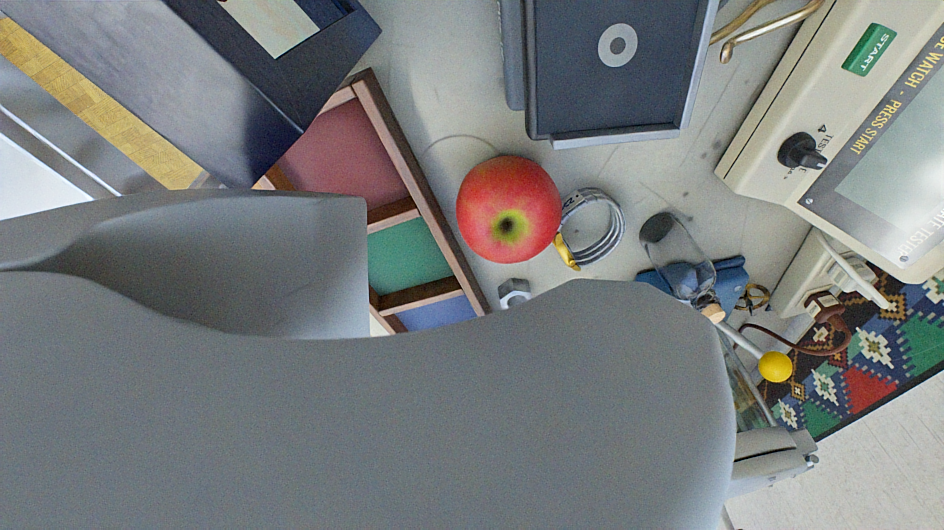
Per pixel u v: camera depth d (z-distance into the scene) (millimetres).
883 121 169
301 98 82
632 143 237
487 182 200
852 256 296
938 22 138
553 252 309
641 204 277
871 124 174
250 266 71
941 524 259
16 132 164
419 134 225
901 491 300
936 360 259
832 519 400
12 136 162
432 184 253
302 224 79
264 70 74
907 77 155
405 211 237
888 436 314
